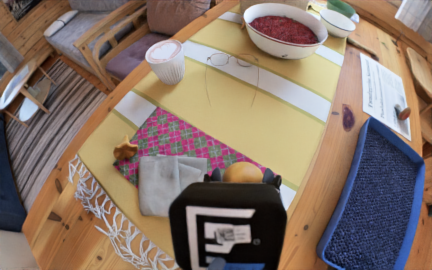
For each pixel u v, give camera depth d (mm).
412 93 389
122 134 391
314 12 610
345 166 316
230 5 645
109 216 307
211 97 416
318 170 320
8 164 1085
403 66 453
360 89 405
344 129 355
